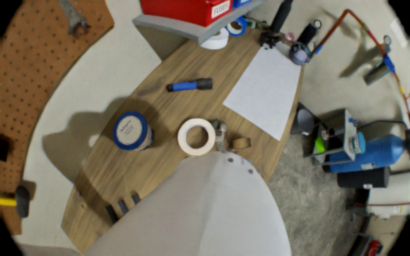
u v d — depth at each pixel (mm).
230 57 534
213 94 469
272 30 631
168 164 390
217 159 83
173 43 499
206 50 541
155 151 400
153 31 362
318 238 925
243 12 315
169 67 502
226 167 74
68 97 220
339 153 1003
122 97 433
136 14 257
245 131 432
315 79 925
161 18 252
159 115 436
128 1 202
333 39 511
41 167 170
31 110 107
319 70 822
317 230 974
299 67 556
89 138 362
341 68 627
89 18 141
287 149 1313
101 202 329
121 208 316
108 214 318
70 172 308
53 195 223
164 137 415
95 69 263
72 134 279
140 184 365
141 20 253
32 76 84
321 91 967
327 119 1106
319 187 1170
